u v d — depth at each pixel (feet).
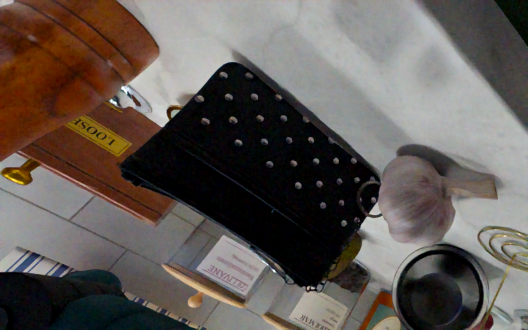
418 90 0.591
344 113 0.749
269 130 0.753
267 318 1.701
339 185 0.842
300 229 0.788
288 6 0.559
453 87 0.551
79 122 1.282
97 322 0.188
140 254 1.801
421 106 0.622
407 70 0.564
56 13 0.714
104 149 1.315
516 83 0.556
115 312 0.195
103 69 0.771
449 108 0.595
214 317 1.965
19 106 0.696
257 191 0.726
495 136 0.603
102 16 0.753
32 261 1.439
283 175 0.762
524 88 0.567
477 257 1.100
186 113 0.676
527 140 0.577
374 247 1.524
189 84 0.967
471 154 0.675
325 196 0.819
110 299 0.204
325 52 0.613
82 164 1.278
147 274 1.811
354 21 0.526
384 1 0.474
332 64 0.631
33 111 0.713
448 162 0.732
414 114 0.649
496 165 0.669
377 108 0.683
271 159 0.749
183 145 0.662
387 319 2.097
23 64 0.686
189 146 0.666
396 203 0.673
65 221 1.657
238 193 0.717
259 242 0.734
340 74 0.645
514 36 0.563
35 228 1.602
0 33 0.677
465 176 0.748
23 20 0.691
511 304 1.350
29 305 0.184
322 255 0.813
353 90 0.668
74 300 0.195
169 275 1.863
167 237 1.871
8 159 1.574
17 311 0.182
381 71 0.592
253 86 0.745
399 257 1.483
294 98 0.786
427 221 0.686
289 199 0.767
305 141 0.796
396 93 0.622
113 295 0.212
